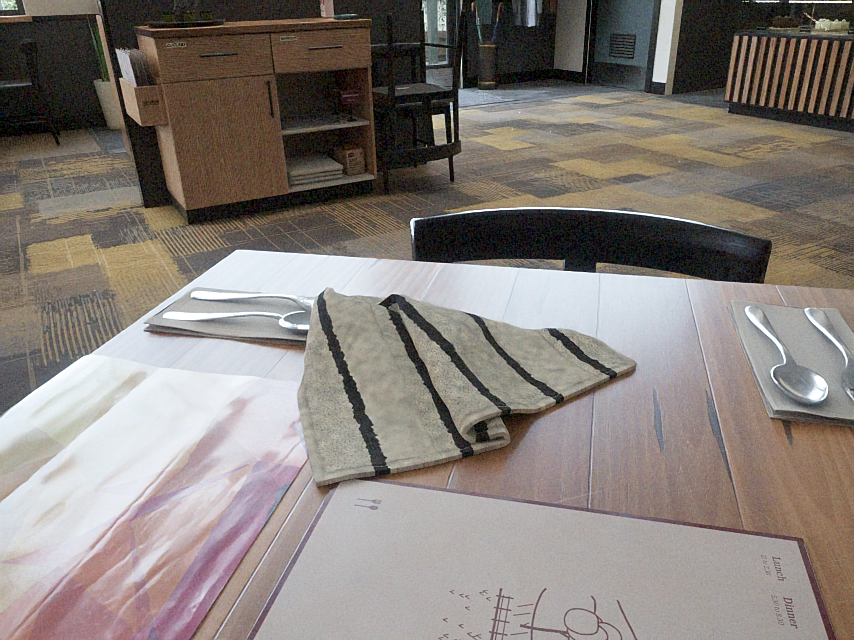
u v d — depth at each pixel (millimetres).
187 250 3065
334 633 357
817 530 417
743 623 356
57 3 5500
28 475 481
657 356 615
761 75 5460
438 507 441
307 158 3842
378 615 366
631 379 580
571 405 547
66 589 386
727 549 403
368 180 3814
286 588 384
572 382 570
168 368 613
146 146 3562
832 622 358
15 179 4328
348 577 390
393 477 472
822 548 404
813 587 376
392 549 409
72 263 2951
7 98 5569
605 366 592
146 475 476
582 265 1018
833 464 473
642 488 456
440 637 353
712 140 4882
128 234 3288
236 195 3403
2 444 505
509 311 706
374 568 396
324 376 572
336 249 3031
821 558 397
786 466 472
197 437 513
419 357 580
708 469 472
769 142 4780
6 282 2773
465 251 1012
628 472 471
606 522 425
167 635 359
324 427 519
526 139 5065
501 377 564
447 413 531
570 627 356
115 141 5370
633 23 7030
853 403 533
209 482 470
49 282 2762
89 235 3289
